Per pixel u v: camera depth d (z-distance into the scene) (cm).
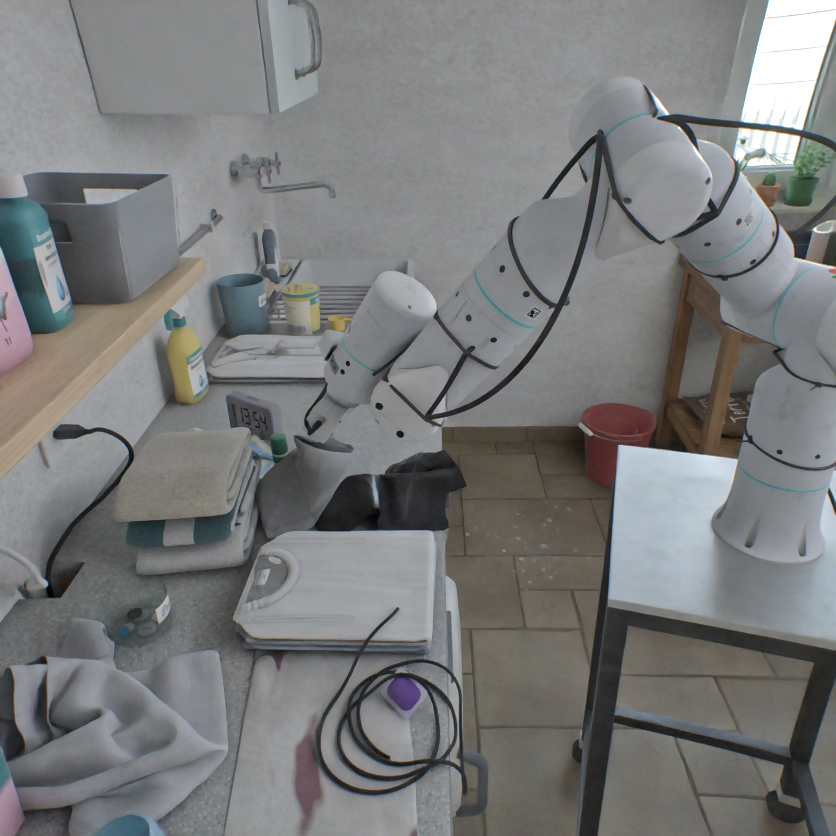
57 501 115.7
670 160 67.7
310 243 279.4
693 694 198.4
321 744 82.7
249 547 113.7
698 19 243.4
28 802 76.1
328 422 107.0
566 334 296.7
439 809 76.0
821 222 274.7
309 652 94.8
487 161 264.4
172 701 86.4
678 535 113.4
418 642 92.4
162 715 81.0
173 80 129.4
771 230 87.1
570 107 255.7
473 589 235.6
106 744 78.1
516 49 247.3
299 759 81.1
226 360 174.9
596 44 246.5
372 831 73.9
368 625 93.7
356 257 281.8
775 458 102.0
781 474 102.7
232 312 191.0
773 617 97.7
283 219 275.1
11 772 77.3
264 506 119.9
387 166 265.5
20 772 77.4
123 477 106.4
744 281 90.5
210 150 196.1
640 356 301.2
